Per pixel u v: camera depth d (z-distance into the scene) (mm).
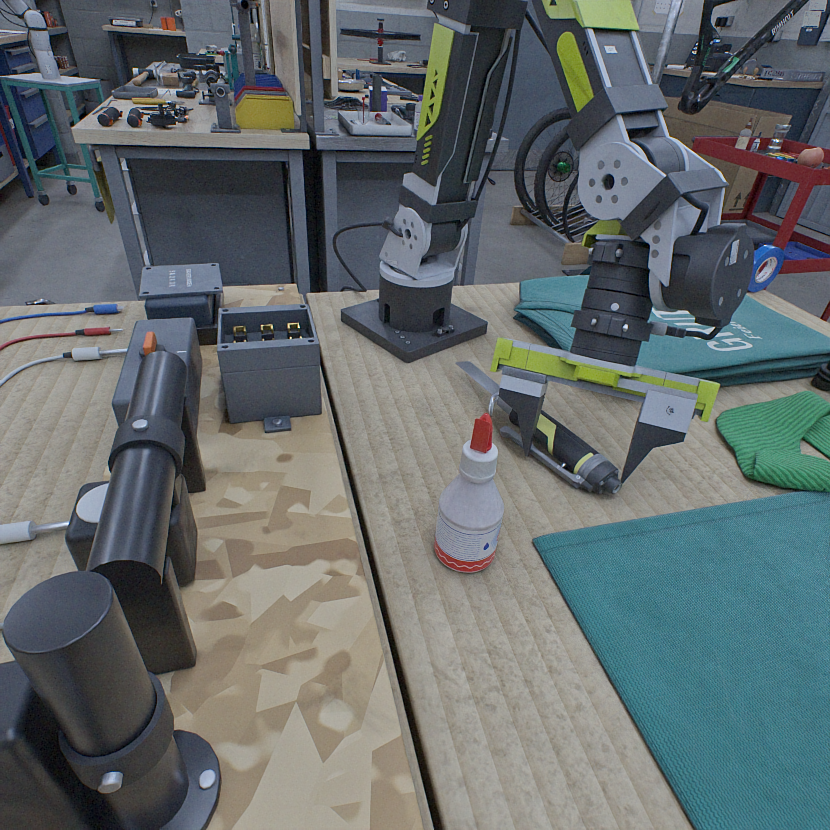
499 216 4280
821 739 328
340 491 451
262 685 318
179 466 324
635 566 423
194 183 1924
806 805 300
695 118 3251
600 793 301
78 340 657
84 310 708
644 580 413
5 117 3609
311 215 2417
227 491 443
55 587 191
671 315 749
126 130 1492
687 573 421
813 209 4426
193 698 310
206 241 2042
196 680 319
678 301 421
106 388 581
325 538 409
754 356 645
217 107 1535
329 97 2336
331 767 286
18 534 406
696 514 472
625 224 420
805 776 311
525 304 760
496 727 325
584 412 599
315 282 2595
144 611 287
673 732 324
